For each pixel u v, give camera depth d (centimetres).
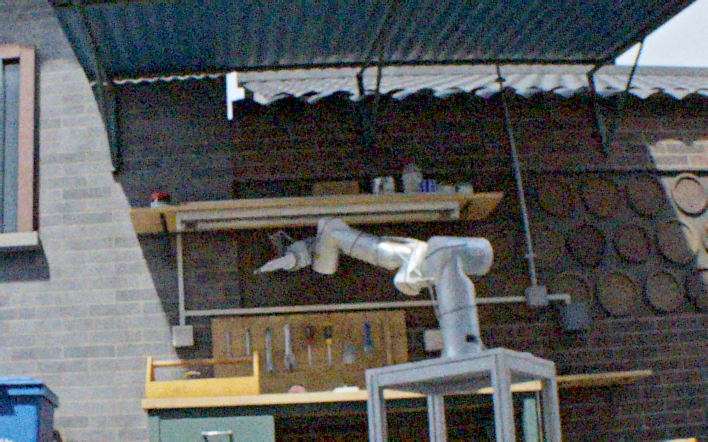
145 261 389.9
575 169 367.7
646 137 365.0
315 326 370.1
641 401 340.2
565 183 368.0
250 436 308.5
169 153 399.7
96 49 347.2
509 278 364.1
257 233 386.9
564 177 369.7
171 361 340.7
